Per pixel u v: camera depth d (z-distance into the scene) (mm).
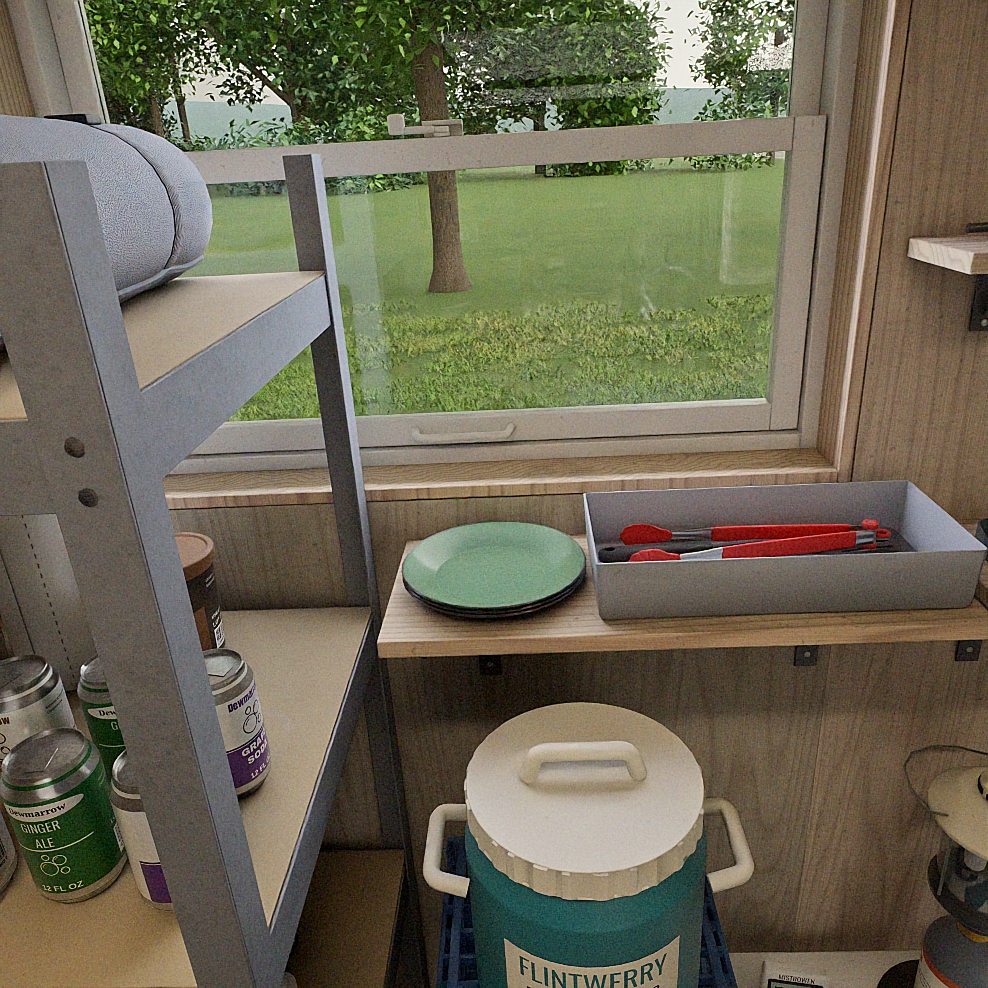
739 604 767
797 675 1032
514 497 943
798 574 751
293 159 790
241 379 560
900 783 1098
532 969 686
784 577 753
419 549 885
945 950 1002
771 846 1149
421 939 1203
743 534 881
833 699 1046
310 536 970
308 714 799
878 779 1096
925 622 748
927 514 845
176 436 454
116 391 384
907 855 1149
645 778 722
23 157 493
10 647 943
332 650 901
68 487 389
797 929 1213
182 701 442
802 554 873
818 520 907
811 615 769
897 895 1181
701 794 701
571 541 881
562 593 788
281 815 678
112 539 400
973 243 752
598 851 650
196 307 651
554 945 664
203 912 502
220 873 488
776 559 744
